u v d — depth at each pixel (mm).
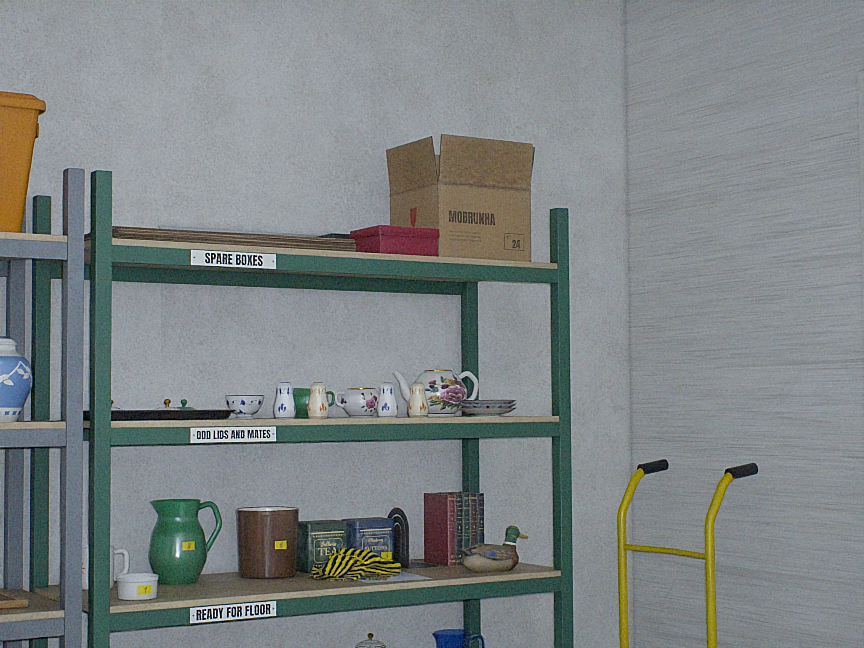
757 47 3927
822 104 3725
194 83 3662
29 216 3426
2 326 3380
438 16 4056
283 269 3266
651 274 4274
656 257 4257
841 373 3650
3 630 2902
